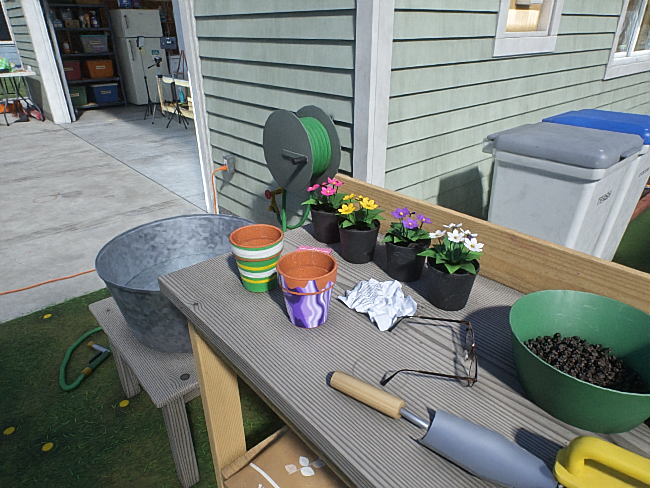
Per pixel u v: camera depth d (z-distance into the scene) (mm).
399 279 926
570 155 1715
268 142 2059
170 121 6348
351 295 859
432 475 527
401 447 562
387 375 678
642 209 3352
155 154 5030
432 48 2004
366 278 941
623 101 4088
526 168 1882
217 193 3228
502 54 2384
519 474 518
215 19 2547
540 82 2830
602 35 3253
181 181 4136
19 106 6970
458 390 649
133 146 5380
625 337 672
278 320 808
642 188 2361
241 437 1207
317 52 1991
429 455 551
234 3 2353
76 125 6579
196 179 4188
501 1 2220
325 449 586
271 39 2219
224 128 2842
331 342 750
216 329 785
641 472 440
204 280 938
